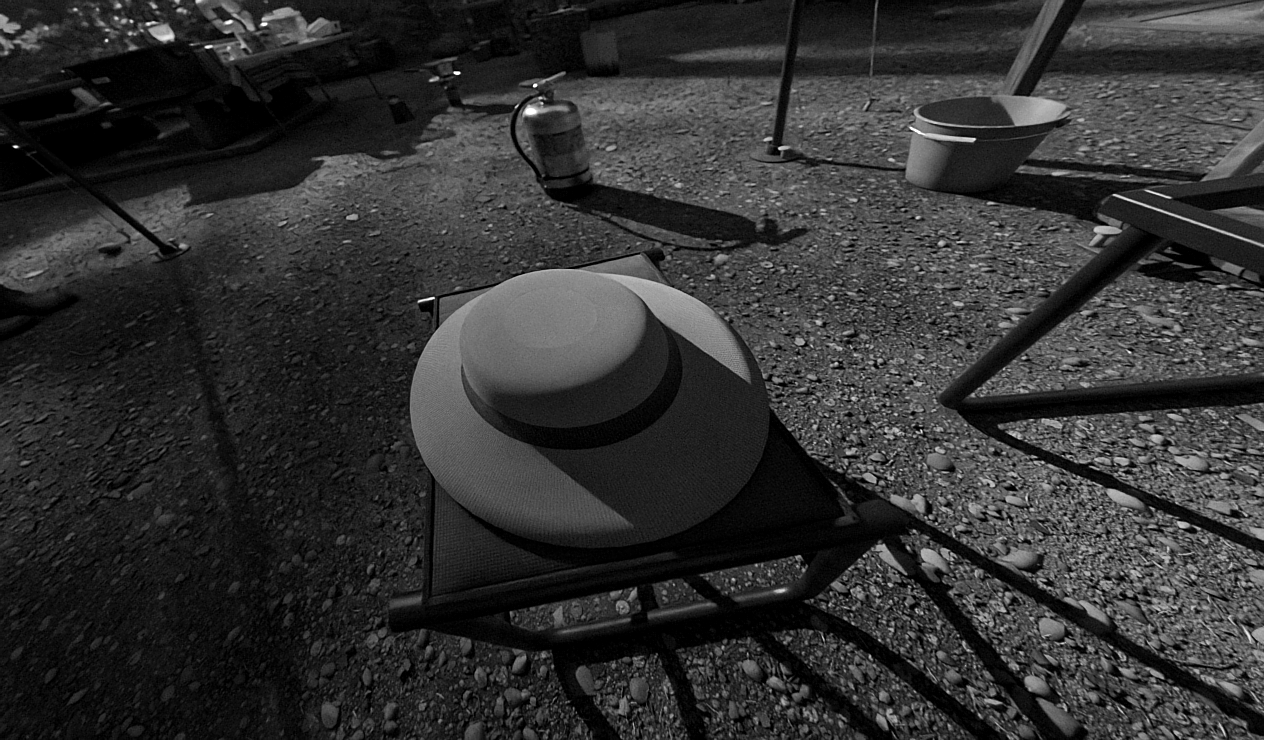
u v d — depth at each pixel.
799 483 0.274
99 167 3.698
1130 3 2.188
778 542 0.251
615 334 0.305
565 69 3.567
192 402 0.989
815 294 0.892
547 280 0.376
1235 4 1.864
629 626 0.489
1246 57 1.423
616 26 5.823
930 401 0.657
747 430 0.304
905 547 0.516
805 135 1.582
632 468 0.286
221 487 0.774
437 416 0.364
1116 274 0.378
